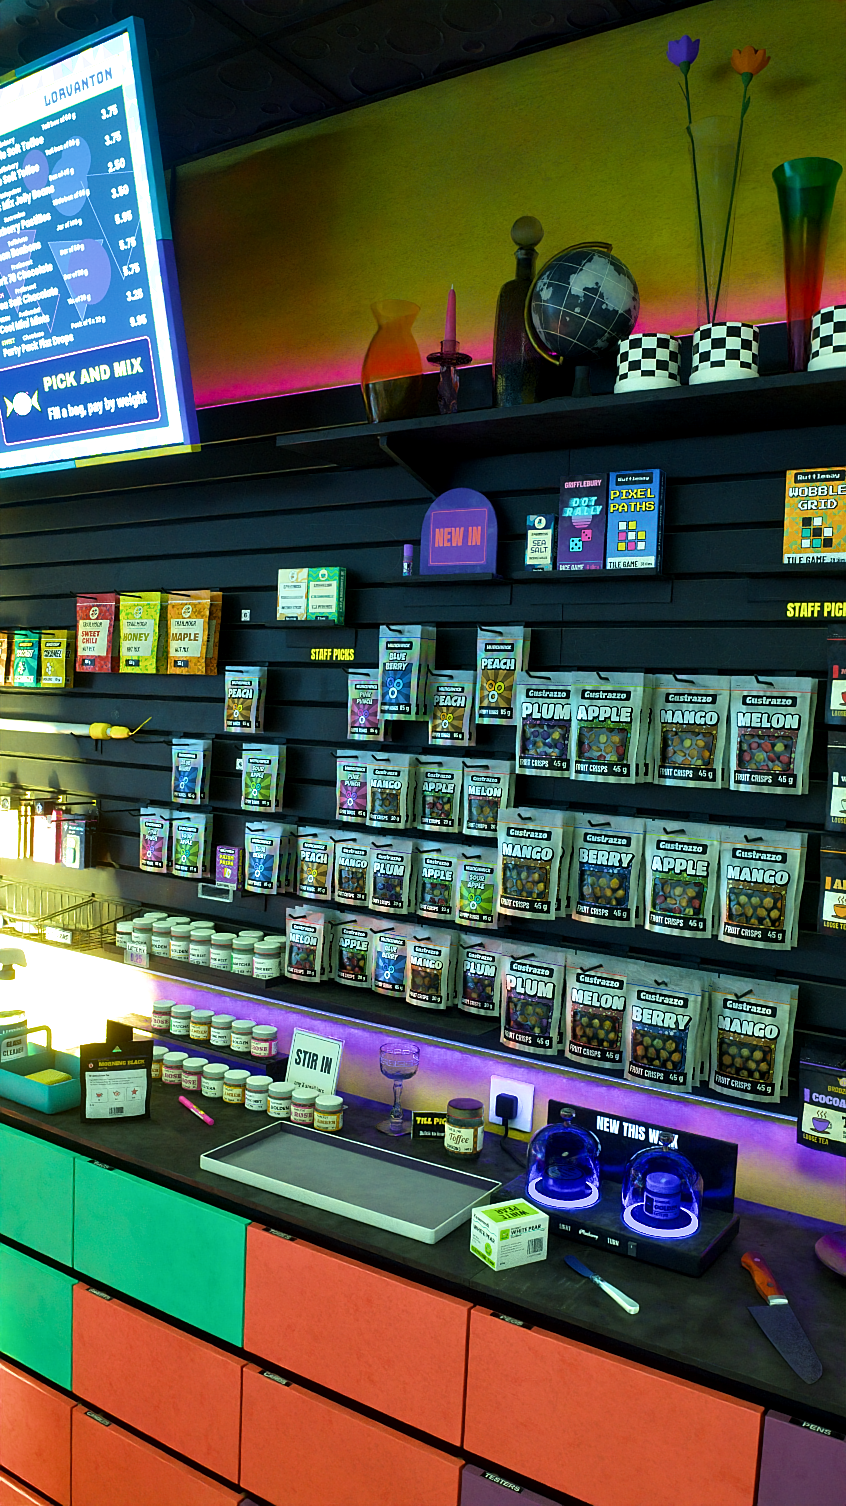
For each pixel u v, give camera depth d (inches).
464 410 80.59
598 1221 63.31
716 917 69.49
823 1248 61.94
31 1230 79.12
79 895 103.43
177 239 97.25
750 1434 50.70
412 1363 61.09
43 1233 78.38
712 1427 51.71
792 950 67.98
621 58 74.24
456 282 81.60
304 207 89.39
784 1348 52.82
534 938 77.74
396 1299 61.64
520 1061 79.25
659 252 73.00
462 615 80.65
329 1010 87.59
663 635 72.37
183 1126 78.78
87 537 102.61
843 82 66.30
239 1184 69.56
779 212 68.63
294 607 86.75
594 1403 55.06
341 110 86.89
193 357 96.21
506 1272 59.83
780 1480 49.92
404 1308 61.35
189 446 78.73
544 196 77.58
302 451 81.20
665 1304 56.99
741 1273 60.55
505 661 76.34
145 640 94.08
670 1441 52.86
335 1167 72.56
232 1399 68.57
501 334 79.58
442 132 82.14
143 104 73.07
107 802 101.35
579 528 73.36
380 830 84.99
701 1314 56.08
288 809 89.67
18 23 76.50
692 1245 60.68
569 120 76.44
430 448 78.72
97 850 102.15
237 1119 80.69
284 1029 91.15
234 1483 70.97
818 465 66.85
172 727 96.72
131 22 71.83
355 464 85.03
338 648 86.79
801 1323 55.41
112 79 74.18
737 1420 51.05
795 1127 68.67
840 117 66.46
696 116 71.44
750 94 69.47
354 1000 81.90
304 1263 65.24
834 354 58.69
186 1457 73.34
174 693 96.56
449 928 81.35
